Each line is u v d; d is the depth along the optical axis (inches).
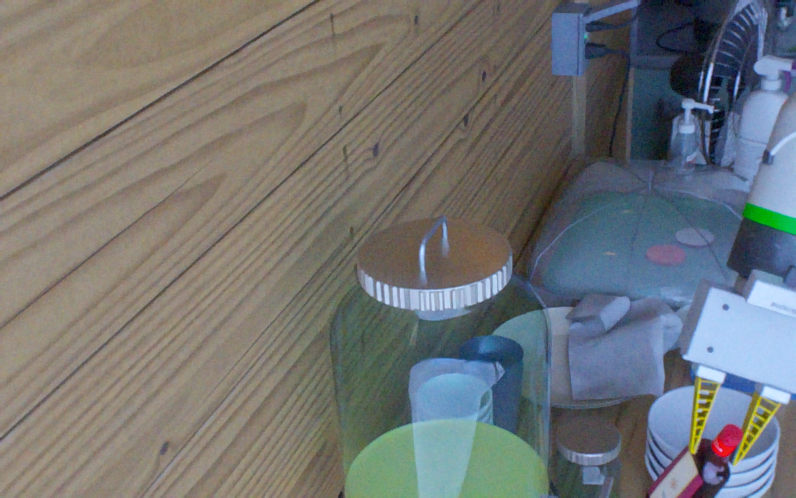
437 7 51.02
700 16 110.22
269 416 38.62
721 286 39.79
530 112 71.79
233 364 35.51
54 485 27.07
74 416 27.52
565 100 82.41
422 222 37.44
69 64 25.69
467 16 55.81
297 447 41.54
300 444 41.72
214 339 34.08
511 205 69.78
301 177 38.82
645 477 52.12
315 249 40.76
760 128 77.31
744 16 87.80
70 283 26.72
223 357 34.79
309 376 41.64
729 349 38.91
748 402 49.68
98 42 26.65
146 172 29.34
